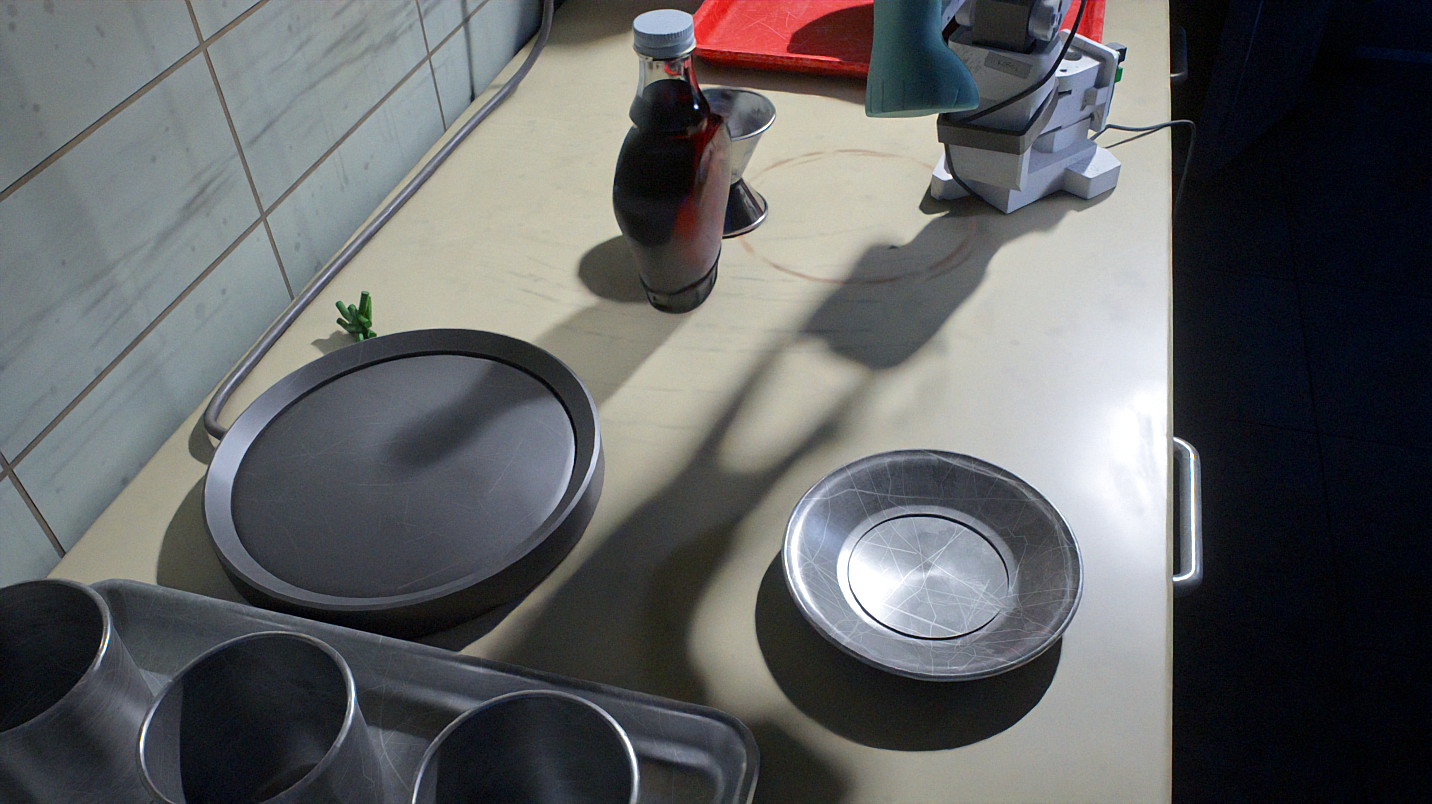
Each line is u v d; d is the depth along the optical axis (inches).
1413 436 66.98
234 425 21.26
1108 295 24.37
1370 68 101.08
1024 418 21.69
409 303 25.34
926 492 19.95
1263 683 55.15
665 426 22.03
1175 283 79.00
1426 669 55.19
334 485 20.34
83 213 19.80
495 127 31.10
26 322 18.99
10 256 18.46
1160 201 26.92
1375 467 65.30
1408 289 77.33
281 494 20.24
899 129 30.00
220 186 23.13
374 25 27.48
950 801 16.01
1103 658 17.63
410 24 29.02
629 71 33.21
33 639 16.31
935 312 24.22
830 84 32.03
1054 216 26.68
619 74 33.09
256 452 21.07
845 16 35.09
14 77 17.97
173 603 18.41
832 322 24.13
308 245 26.37
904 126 30.11
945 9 18.94
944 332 23.71
